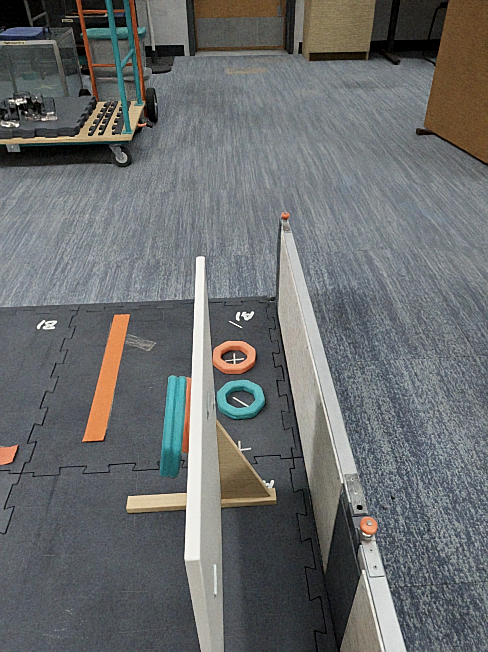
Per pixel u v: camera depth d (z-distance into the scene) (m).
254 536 0.988
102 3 4.360
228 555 0.958
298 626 0.859
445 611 0.885
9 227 2.062
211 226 2.051
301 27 4.783
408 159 2.628
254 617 0.871
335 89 3.799
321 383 0.915
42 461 1.133
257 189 2.341
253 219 2.097
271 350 1.426
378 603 0.615
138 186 2.382
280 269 1.442
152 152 2.749
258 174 2.485
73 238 1.982
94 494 1.065
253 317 1.548
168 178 2.456
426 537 0.993
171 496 1.040
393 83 3.930
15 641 0.845
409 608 0.890
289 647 0.834
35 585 0.918
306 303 1.112
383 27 4.824
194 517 0.395
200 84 3.965
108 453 1.149
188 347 1.439
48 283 1.728
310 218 2.100
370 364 1.390
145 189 2.353
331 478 0.826
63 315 1.566
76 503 1.049
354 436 1.193
